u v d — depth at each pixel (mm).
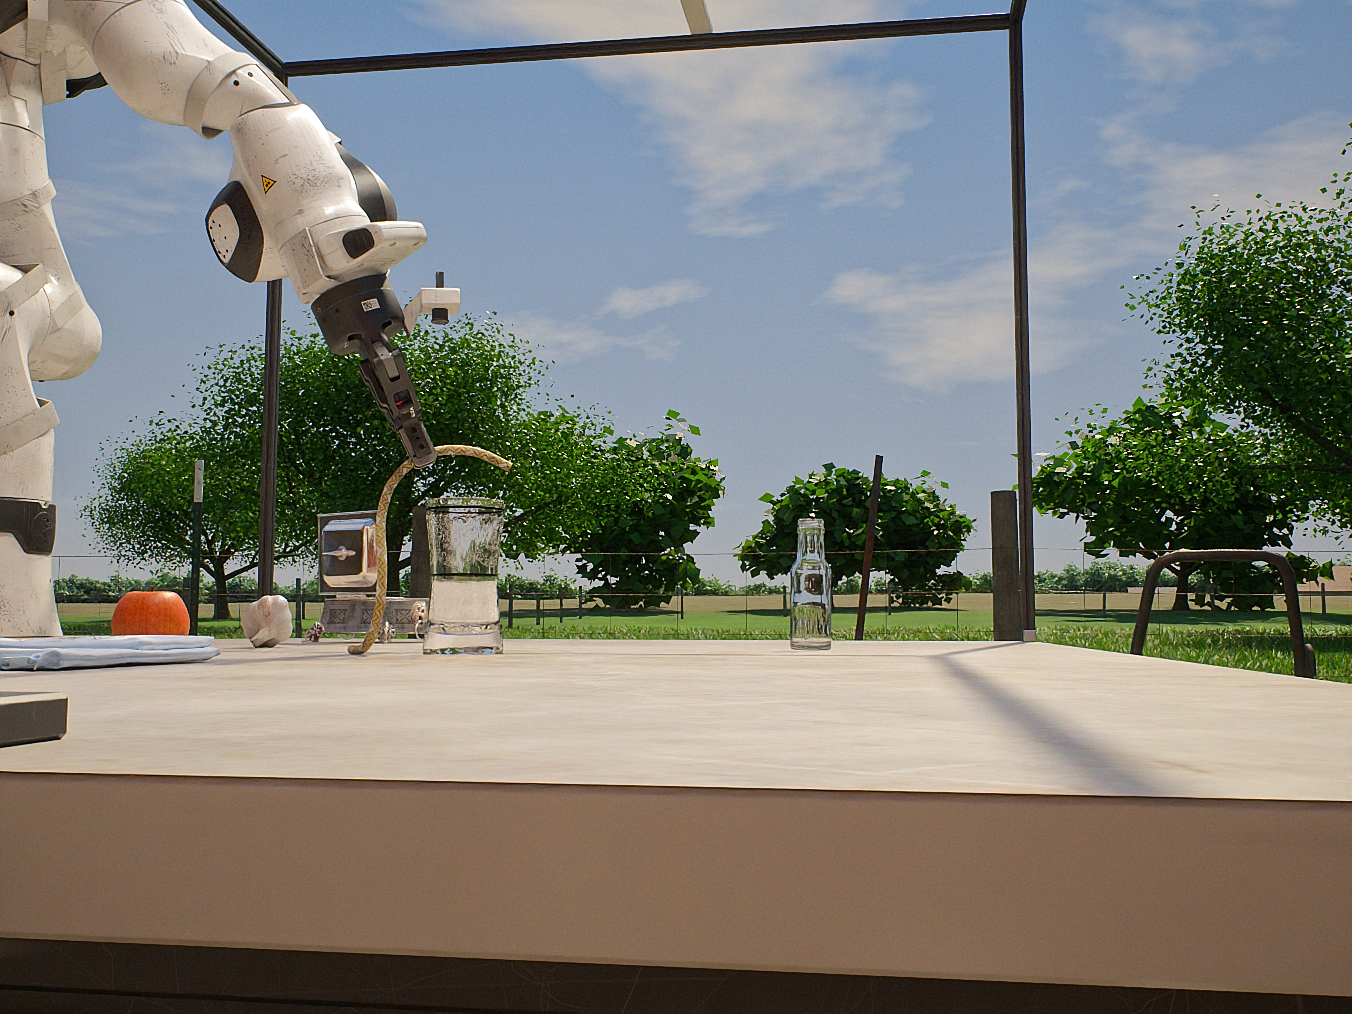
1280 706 482
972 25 2156
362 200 1289
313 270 1156
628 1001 253
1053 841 234
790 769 273
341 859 254
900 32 2177
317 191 1173
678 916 243
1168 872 230
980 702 501
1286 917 227
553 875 247
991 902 235
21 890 264
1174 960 229
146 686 608
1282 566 2128
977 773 267
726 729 374
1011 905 234
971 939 235
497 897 249
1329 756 302
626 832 246
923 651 1360
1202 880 229
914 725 390
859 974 238
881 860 238
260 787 258
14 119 1373
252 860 257
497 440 42544
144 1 1295
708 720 407
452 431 40171
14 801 266
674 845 244
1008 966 233
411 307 1207
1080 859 233
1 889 264
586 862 247
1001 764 283
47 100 1429
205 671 787
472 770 270
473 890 249
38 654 787
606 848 246
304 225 1165
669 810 245
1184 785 248
